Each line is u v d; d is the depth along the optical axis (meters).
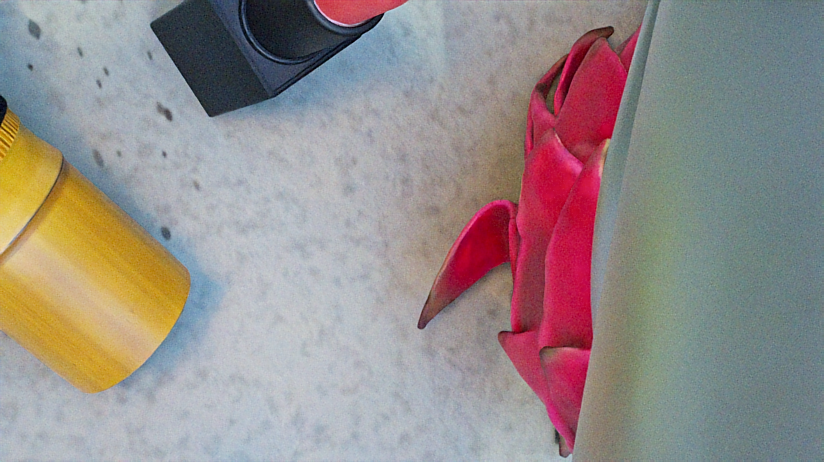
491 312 0.313
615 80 0.258
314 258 0.294
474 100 0.313
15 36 0.268
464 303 0.310
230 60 0.258
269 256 0.290
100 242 0.243
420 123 0.306
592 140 0.255
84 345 0.245
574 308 0.248
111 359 0.247
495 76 0.315
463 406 0.309
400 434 0.302
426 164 0.307
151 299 0.248
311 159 0.295
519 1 0.319
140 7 0.279
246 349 0.287
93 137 0.274
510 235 0.277
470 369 0.310
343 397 0.297
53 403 0.269
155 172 0.280
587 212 0.240
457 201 0.310
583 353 0.247
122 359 0.248
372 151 0.301
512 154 0.317
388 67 0.303
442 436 0.307
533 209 0.258
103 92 0.275
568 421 0.265
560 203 0.253
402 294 0.303
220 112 0.278
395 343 0.302
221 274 0.285
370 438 0.299
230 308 0.286
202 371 0.283
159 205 0.280
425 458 0.305
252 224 0.288
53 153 0.243
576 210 0.241
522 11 0.319
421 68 0.307
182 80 0.283
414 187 0.305
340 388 0.296
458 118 0.311
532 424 0.317
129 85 0.278
